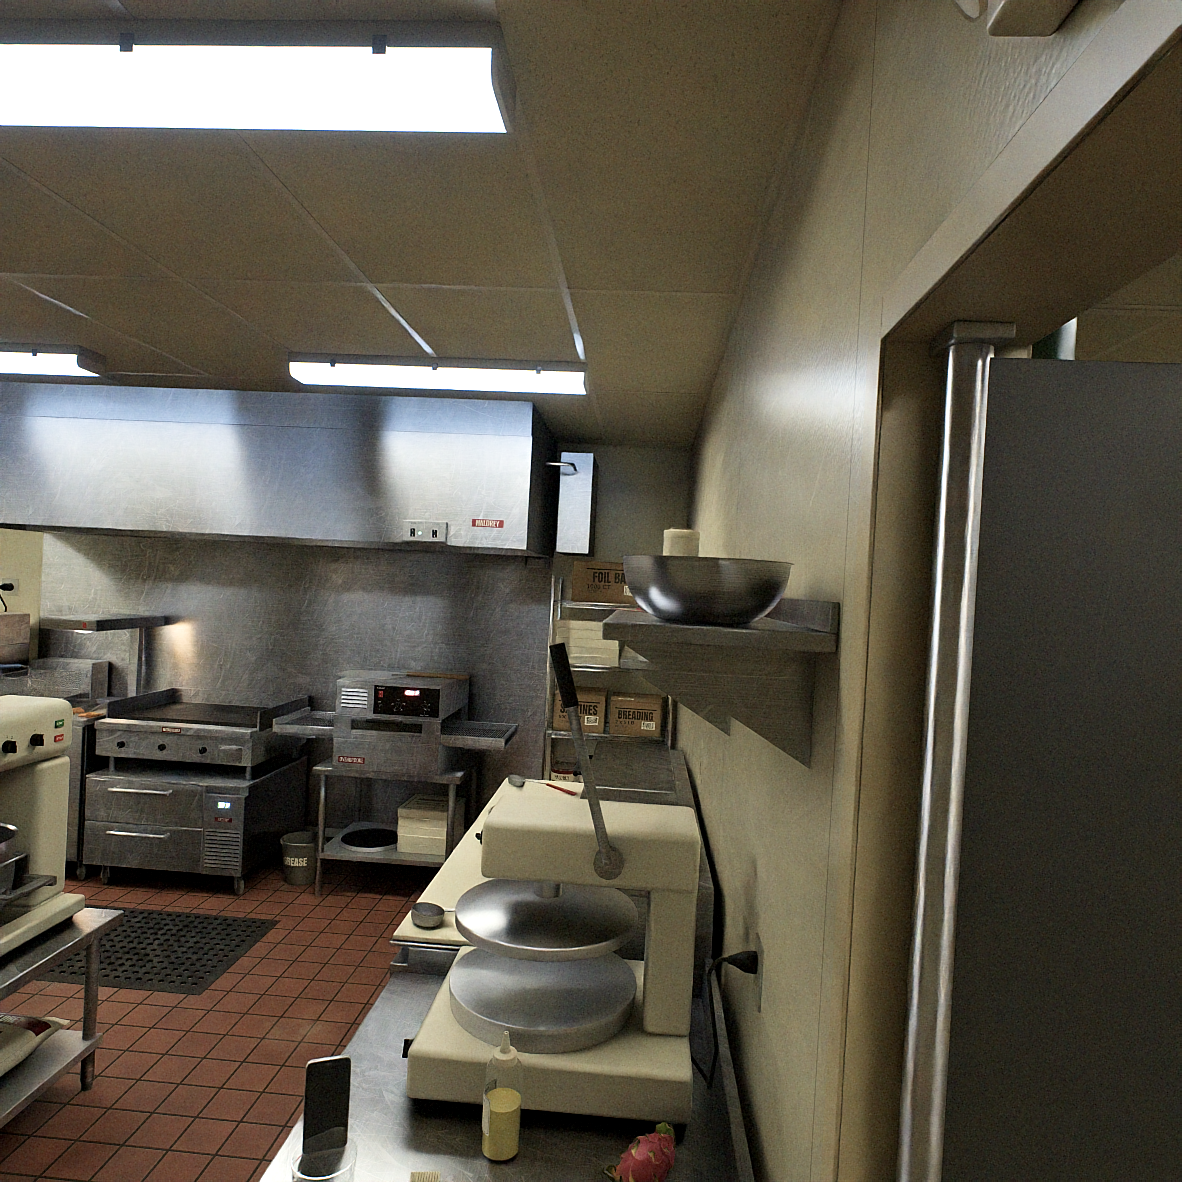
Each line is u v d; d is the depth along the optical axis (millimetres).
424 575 5050
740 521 2104
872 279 921
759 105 1431
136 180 1838
